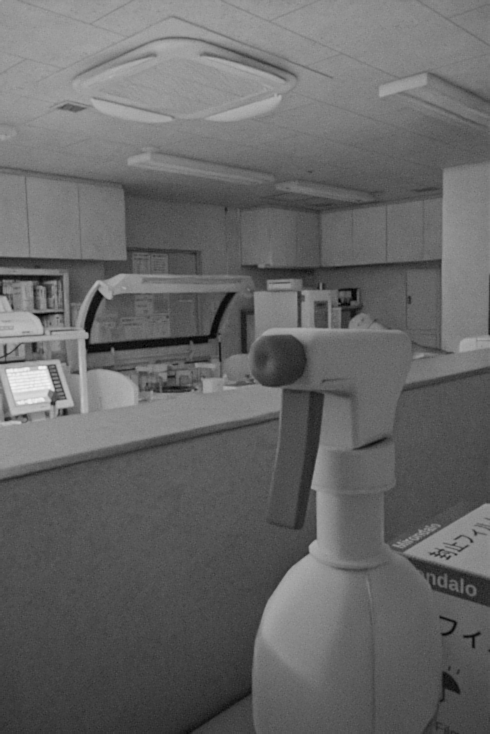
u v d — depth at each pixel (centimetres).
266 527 45.2
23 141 399.1
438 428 62.8
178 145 418.5
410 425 58.9
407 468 58.9
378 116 362.2
